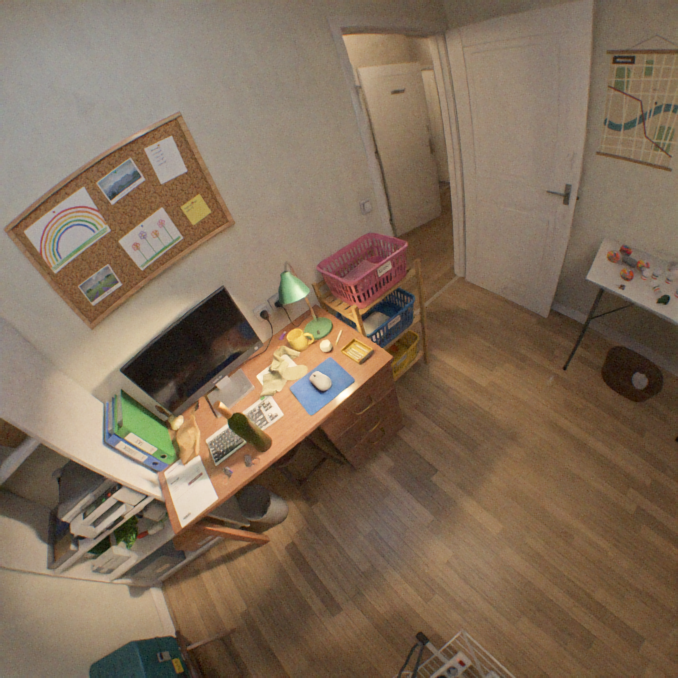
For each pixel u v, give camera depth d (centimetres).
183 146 74.2
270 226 113.8
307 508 145.0
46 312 67.5
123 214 73.0
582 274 149.7
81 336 80.7
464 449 143.6
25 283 58.4
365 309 127.7
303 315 145.4
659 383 116.1
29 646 35.9
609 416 120.8
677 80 42.5
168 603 111.6
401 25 86.7
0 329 52.2
